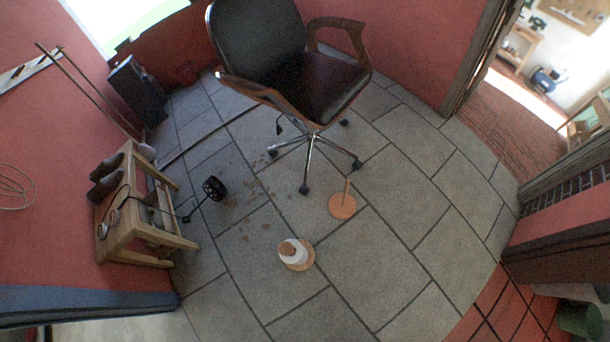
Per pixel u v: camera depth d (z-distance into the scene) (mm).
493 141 1191
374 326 762
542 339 405
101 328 679
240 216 1103
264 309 851
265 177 1209
